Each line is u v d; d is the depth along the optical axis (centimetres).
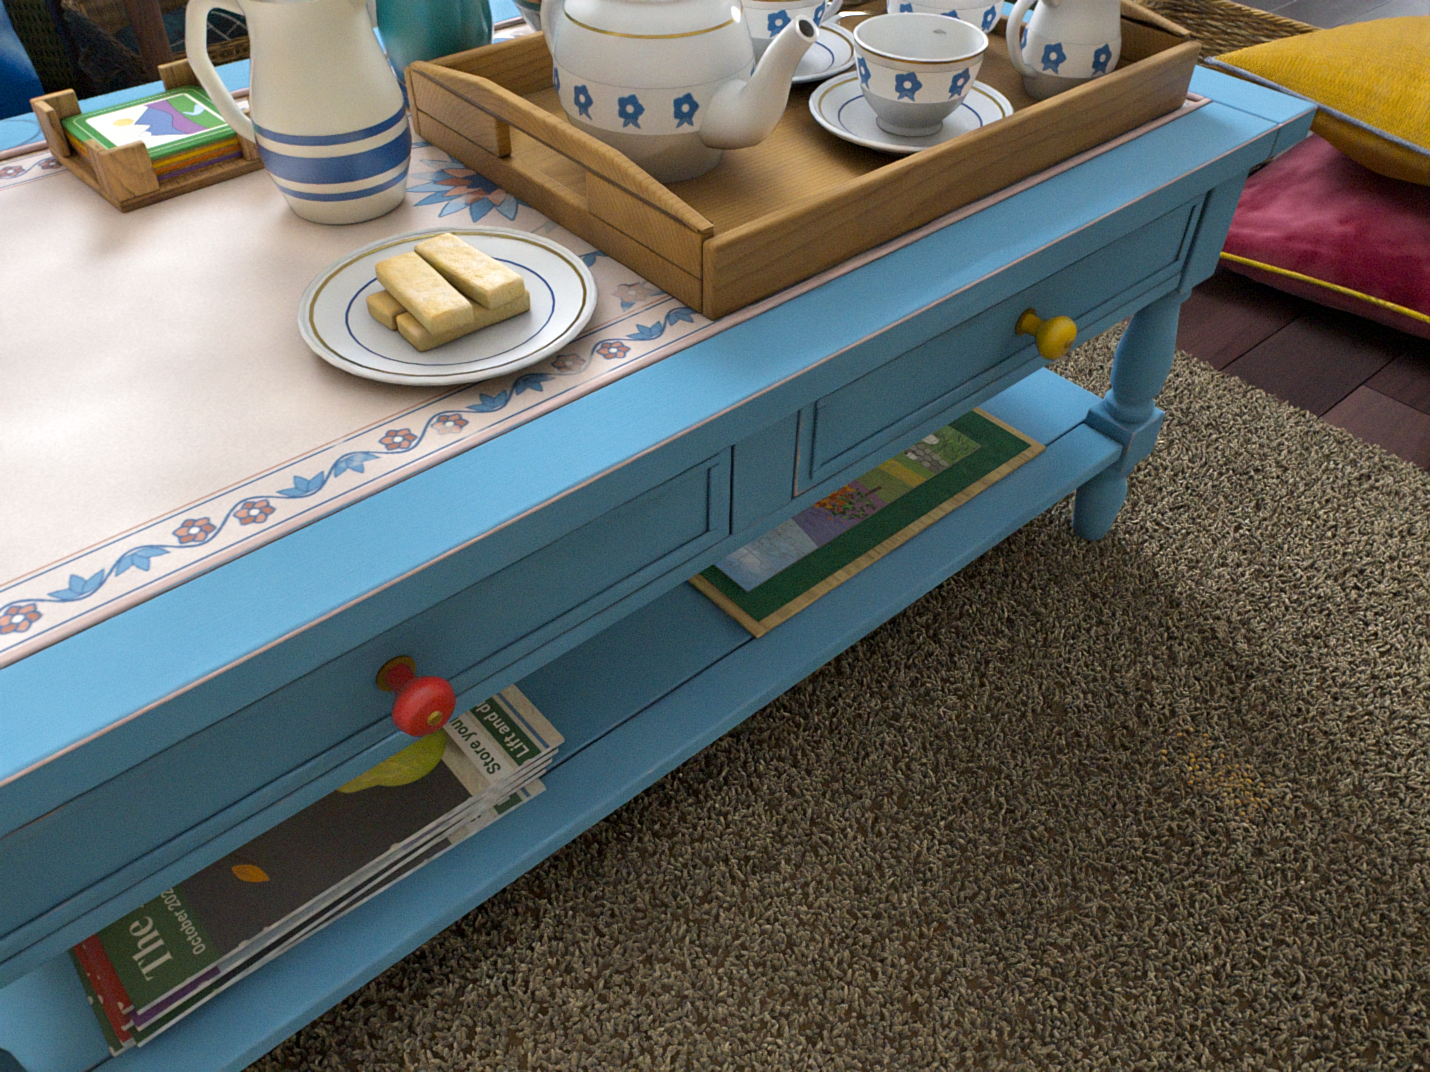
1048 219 73.4
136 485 53.7
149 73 148.1
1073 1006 81.2
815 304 65.5
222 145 76.2
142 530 51.4
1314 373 141.0
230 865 69.0
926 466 102.0
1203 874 89.0
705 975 82.1
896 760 96.6
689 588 91.5
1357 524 117.7
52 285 66.7
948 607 109.3
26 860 47.0
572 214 70.9
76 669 45.0
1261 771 95.6
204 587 48.3
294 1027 66.4
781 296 65.9
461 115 76.0
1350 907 86.6
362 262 66.5
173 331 63.3
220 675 45.3
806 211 64.9
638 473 56.1
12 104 135.0
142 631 46.5
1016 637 106.2
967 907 86.6
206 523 51.8
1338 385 139.2
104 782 47.3
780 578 91.7
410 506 52.3
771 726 98.4
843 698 101.1
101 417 57.5
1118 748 97.8
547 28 78.3
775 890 87.1
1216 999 81.2
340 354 59.4
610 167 65.4
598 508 55.4
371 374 57.7
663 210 63.4
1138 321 99.9
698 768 95.3
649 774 78.7
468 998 80.5
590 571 61.9
